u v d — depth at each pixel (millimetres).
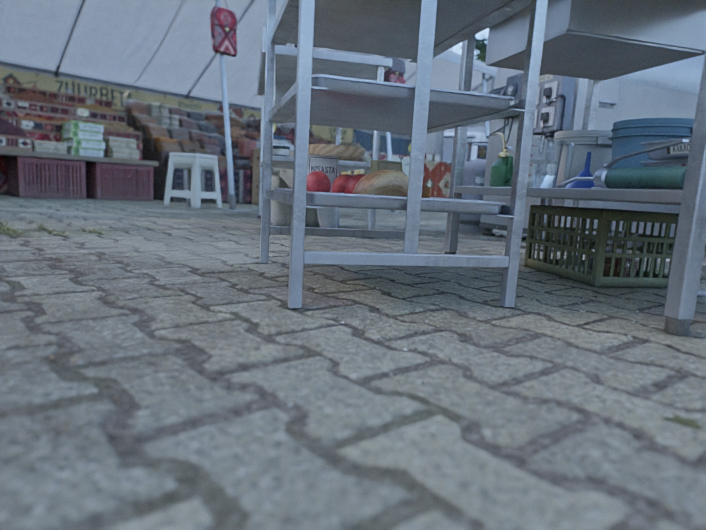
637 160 1449
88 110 5403
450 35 1347
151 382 623
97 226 2408
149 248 1776
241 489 416
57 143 4596
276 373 669
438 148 12690
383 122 1416
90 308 945
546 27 1512
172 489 413
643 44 1500
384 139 12617
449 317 1029
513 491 435
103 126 5215
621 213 1479
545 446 519
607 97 2590
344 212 5297
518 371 732
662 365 811
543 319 1059
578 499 430
